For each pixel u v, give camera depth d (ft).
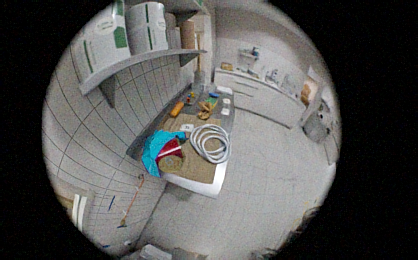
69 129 0.226
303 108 2.554
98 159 0.633
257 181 2.868
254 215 1.808
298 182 1.767
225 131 1.415
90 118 0.489
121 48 0.252
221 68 4.871
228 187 2.976
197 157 1.153
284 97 3.371
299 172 2.137
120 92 0.792
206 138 1.301
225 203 2.532
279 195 1.965
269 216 1.435
